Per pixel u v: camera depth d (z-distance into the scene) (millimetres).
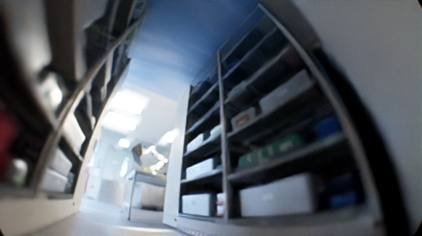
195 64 2844
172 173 2007
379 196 1111
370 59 195
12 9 114
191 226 1190
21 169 298
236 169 1067
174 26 2179
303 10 454
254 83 1289
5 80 277
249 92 1397
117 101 3746
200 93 2471
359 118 908
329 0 192
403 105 137
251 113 1193
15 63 236
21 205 250
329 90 618
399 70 110
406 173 194
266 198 782
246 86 1323
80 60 582
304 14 496
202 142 1593
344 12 173
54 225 490
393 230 263
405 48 76
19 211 232
